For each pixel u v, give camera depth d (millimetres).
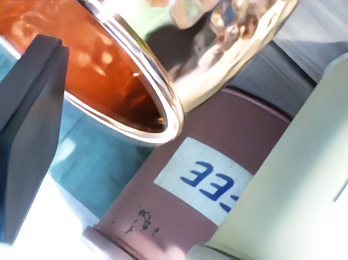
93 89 180
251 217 192
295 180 189
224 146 298
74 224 385
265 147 294
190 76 119
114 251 288
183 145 311
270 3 121
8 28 182
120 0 106
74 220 385
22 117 89
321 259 167
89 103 176
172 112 119
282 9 127
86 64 187
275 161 206
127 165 398
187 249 280
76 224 385
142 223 294
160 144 332
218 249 193
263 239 181
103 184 393
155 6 108
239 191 287
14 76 97
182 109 121
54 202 383
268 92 295
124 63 186
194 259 196
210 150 300
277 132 296
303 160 192
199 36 114
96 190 391
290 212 181
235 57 125
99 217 390
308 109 213
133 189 317
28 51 106
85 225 387
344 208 173
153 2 107
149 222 292
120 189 395
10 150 84
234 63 126
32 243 377
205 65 120
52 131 117
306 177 186
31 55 105
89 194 390
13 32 183
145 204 300
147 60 108
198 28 112
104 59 188
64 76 116
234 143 298
